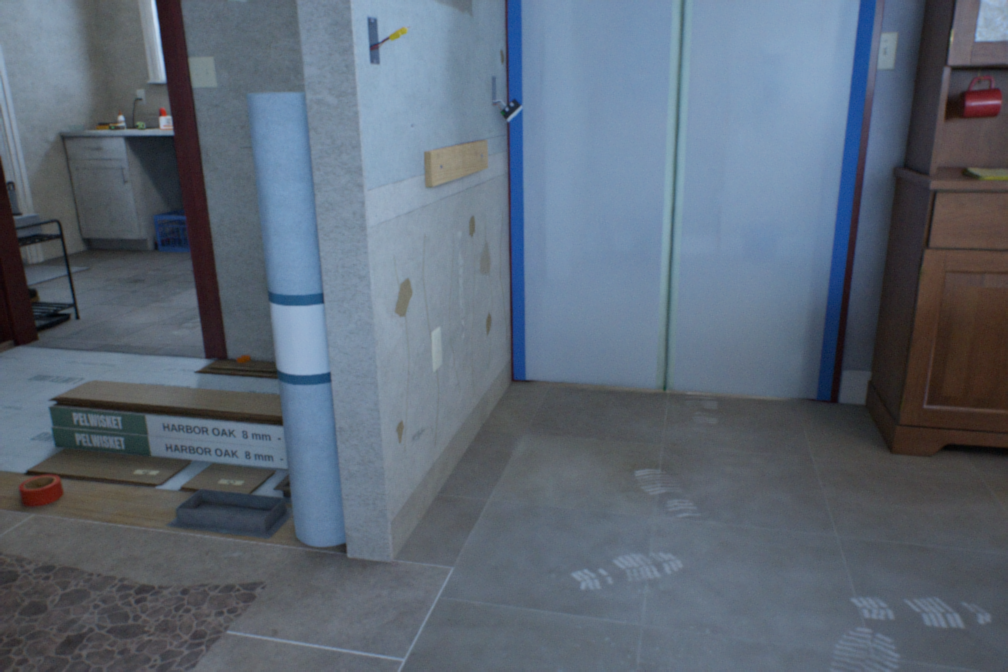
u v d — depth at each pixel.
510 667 1.534
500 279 2.820
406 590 1.781
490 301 2.696
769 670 1.512
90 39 6.058
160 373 3.254
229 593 1.781
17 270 3.629
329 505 1.926
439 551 1.933
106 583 1.828
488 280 2.654
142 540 2.008
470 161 2.300
